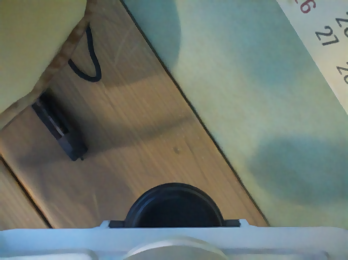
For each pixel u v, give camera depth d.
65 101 0.442
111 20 0.469
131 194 0.454
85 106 0.449
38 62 0.160
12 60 0.140
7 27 0.127
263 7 0.291
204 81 0.429
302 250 0.203
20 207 0.417
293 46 0.289
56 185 0.430
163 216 0.263
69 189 0.434
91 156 0.445
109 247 0.206
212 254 0.150
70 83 0.446
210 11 0.347
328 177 0.347
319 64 0.270
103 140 0.451
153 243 0.176
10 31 0.130
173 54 0.452
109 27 0.467
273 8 0.284
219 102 0.429
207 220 0.263
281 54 0.305
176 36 0.422
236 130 0.434
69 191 0.434
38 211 0.425
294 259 0.197
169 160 0.472
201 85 0.440
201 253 0.147
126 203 0.451
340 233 0.225
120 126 0.459
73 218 0.432
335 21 0.241
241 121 0.414
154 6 0.423
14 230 0.231
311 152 0.346
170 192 0.264
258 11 0.298
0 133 0.418
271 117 0.365
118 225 0.273
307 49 0.271
